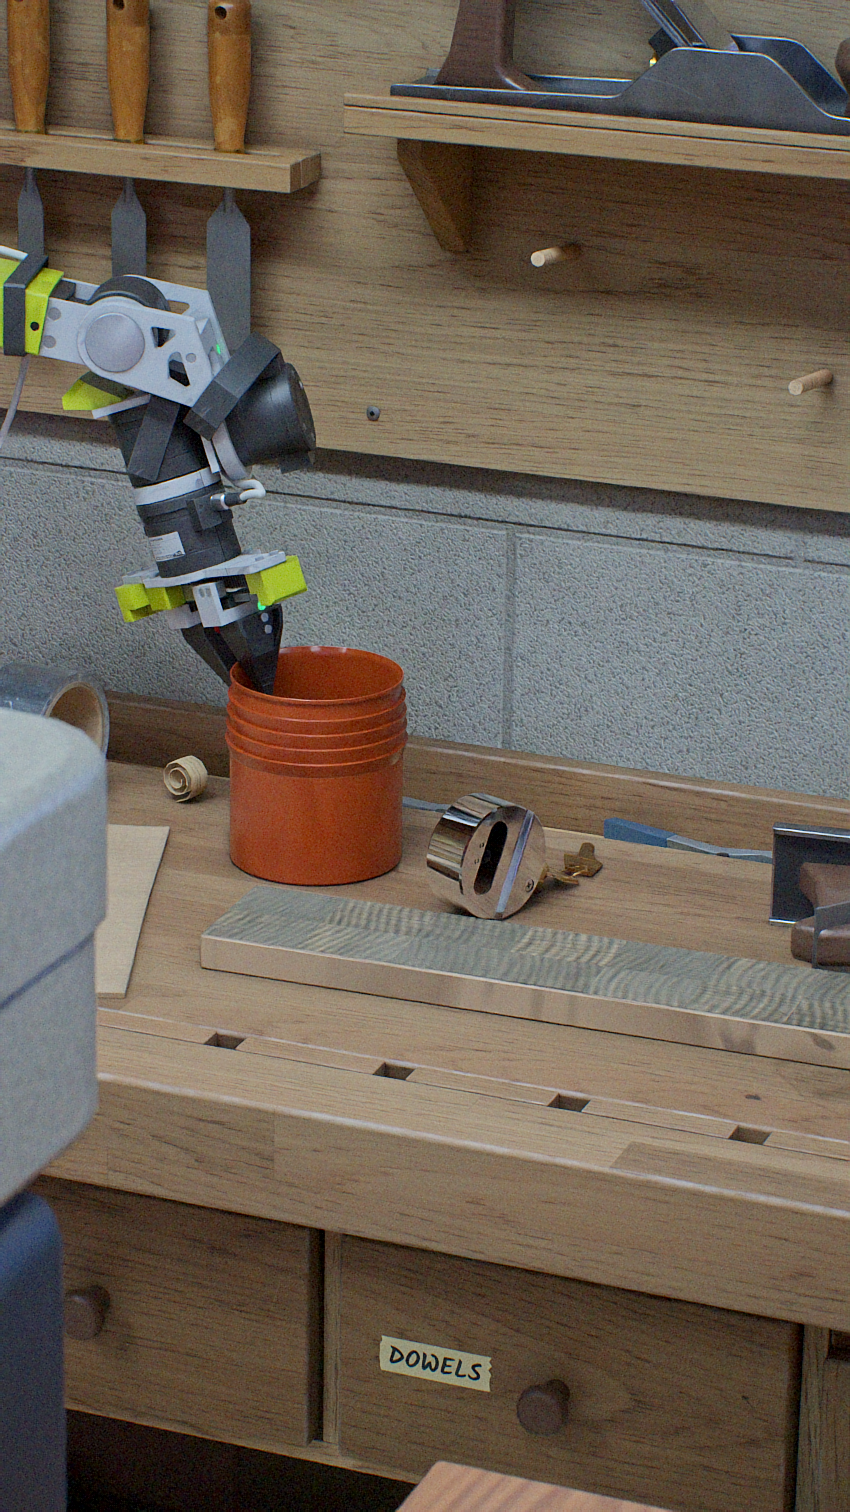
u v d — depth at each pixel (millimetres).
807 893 2542
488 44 2636
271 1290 2434
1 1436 918
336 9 2736
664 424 2736
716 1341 2331
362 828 2609
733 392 2711
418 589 2861
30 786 890
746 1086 2334
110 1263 2472
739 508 2753
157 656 2955
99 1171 2355
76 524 2948
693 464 2737
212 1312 2455
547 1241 2257
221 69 2735
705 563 2774
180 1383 2479
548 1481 2401
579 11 2672
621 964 2442
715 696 2801
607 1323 2354
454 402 2788
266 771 2596
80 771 904
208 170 2748
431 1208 2279
